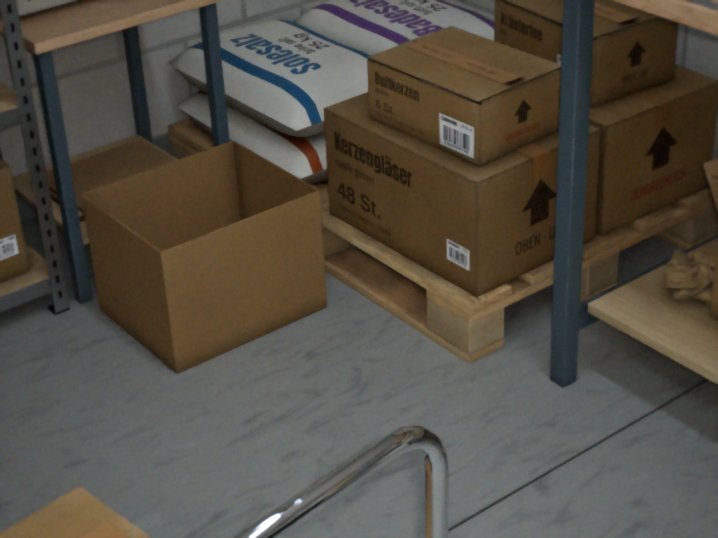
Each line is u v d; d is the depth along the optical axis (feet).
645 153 10.025
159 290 9.369
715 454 8.641
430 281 9.655
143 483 8.632
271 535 4.035
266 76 10.942
